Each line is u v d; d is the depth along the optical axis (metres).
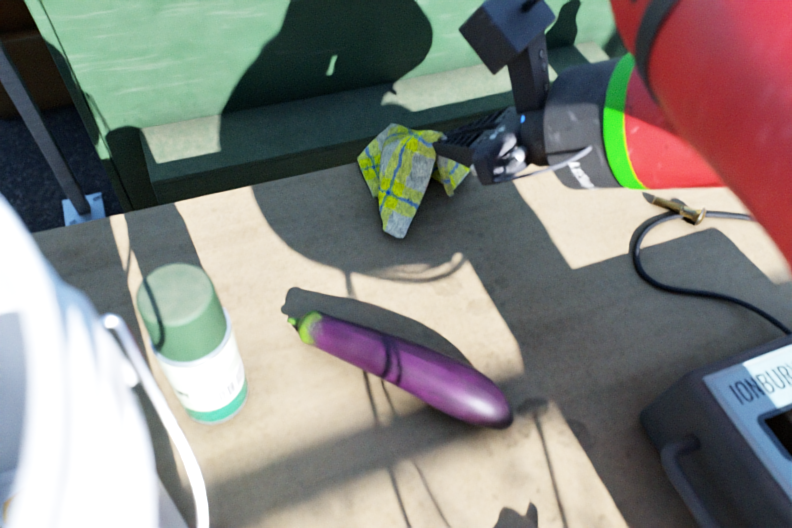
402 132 0.707
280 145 0.847
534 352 0.598
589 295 0.641
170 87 0.807
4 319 0.308
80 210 1.541
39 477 0.152
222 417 0.524
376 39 0.869
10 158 1.638
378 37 0.868
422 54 0.923
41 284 0.182
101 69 0.753
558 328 0.615
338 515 0.499
